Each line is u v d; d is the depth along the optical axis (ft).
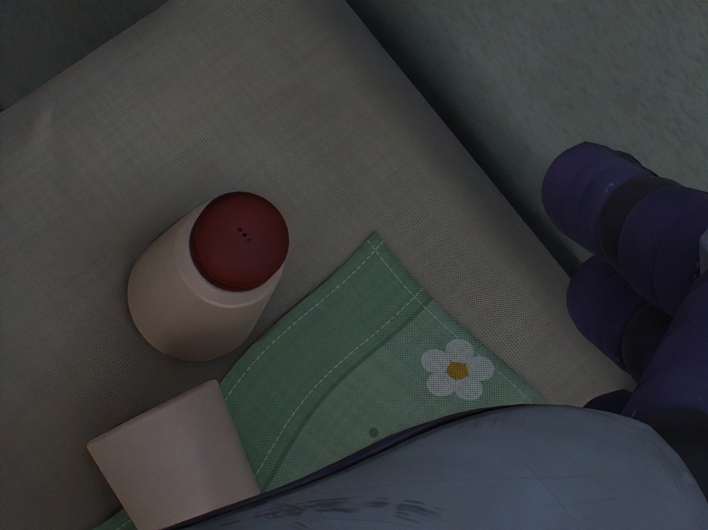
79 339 2.329
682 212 0.684
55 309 2.331
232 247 2.069
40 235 2.357
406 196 2.566
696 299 0.594
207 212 2.078
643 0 2.119
